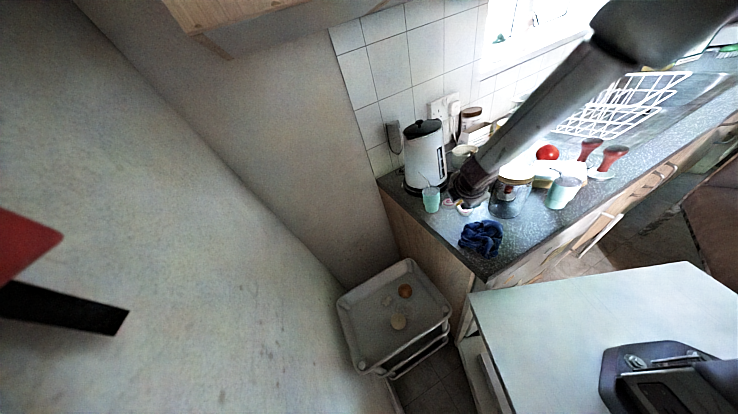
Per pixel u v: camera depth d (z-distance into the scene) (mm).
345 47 520
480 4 606
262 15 255
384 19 522
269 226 613
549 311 431
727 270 691
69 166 198
